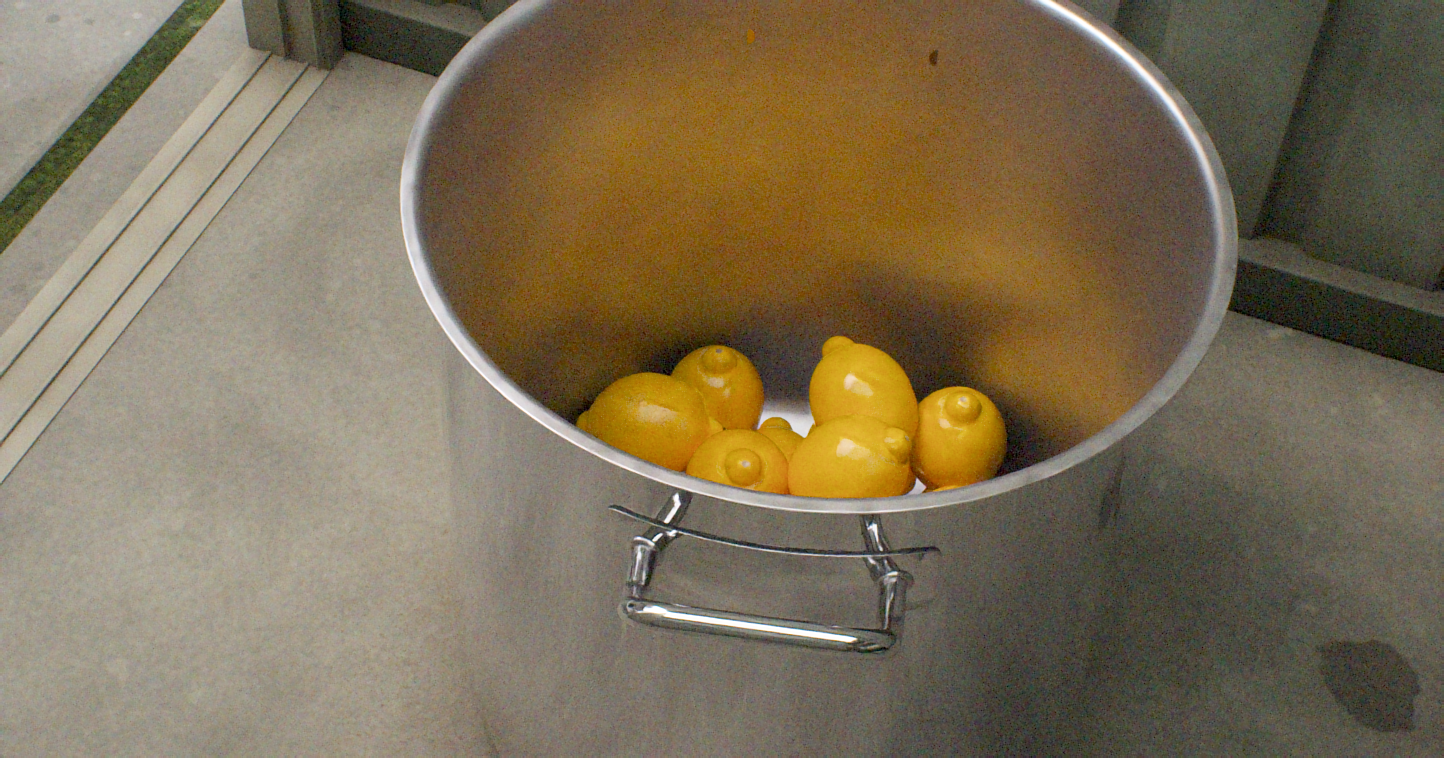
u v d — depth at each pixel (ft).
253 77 5.002
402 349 4.439
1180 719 3.899
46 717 3.795
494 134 3.372
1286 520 4.231
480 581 3.314
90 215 4.669
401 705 3.845
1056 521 2.881
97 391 4.323
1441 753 3.874
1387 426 4.415
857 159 3.803
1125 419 2.776
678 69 3.610
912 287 3.989
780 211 3.920
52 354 4.379
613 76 3.546
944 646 2.989
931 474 3.967
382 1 4.963
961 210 3.787
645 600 2.595
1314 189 4.420
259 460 4.219
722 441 3.798
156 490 4.156
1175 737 3.872
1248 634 4.037
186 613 3.961
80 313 4.461
